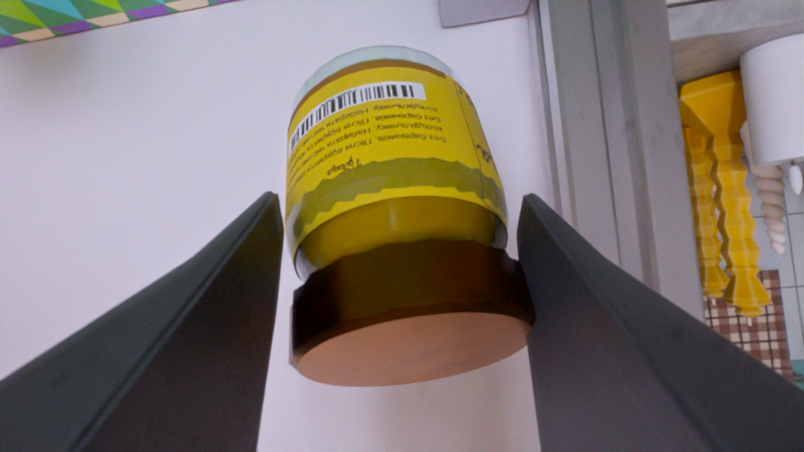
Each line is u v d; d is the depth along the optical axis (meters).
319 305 0.078
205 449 0.063
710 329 0.054
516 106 0.186
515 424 0.182
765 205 0.548
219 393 0.067
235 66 0.209
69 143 0.223
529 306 0.085
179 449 0.056
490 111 0.188
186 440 0.058
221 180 0.208
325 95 0.104
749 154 0.556
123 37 0.220
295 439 0.198
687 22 0.319
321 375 0.096
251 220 0.079
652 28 0.141
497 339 0.090
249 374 0.078
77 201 0.221
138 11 0.212
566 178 0.146
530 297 0.087
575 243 0.073
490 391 0.184
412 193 0.085
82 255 0.220
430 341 0.085
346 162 0.089
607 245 0.141
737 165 0.415
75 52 0.224
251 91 0.207
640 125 0.141
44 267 0.223
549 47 0.151
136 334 0.052
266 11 0.207
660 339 0.052
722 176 0.421
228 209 0.207
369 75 0.103
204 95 0.211
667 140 0.139
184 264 0.066
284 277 0.201
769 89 0.341
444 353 0.094
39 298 0.223
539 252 0.082
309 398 0.198
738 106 0.402
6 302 0.226
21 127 0.228
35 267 0.224
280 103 0.204
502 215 0.099
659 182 0.139
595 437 0.062
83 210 0.220
